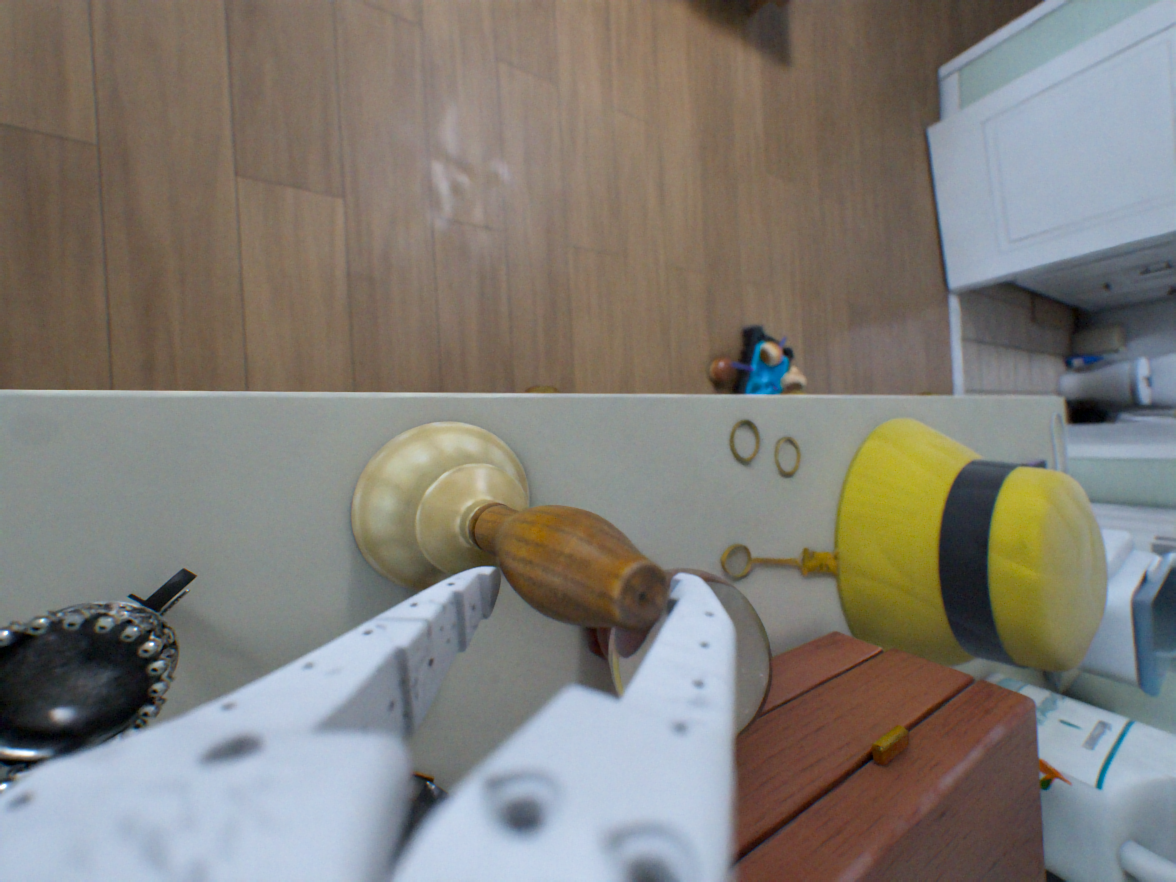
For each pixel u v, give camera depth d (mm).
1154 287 3155
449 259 1052
